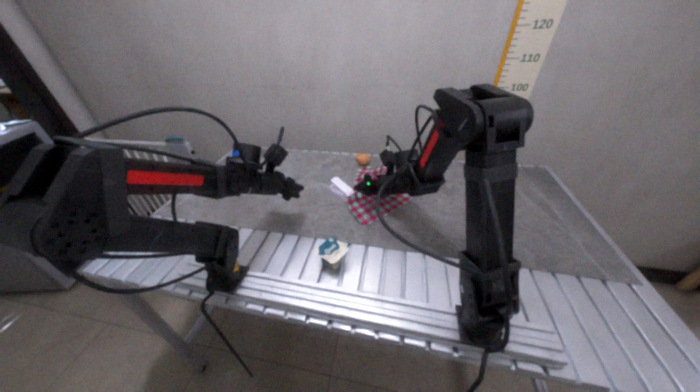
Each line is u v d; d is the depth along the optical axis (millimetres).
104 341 1205
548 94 920
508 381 1004
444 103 377
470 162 363
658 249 1207
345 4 886
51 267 1358
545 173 892
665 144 938
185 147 1179
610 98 889
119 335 1225
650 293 519
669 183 1018
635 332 461
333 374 1051
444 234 678
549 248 624
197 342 1181
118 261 657
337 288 530
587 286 538
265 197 854
